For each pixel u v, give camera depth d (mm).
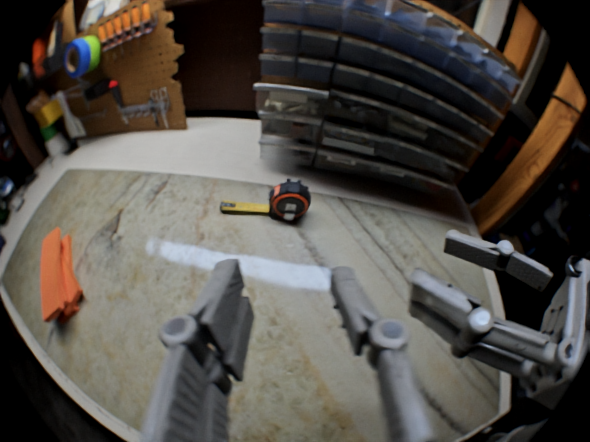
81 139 499
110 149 441
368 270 297
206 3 265
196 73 450
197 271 265
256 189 376
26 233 209
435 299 86
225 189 368
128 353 172
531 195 235
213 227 314
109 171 376
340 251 313
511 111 348
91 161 402
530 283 66
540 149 177
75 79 273
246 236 311
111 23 177
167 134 492
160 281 246
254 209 336
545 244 650
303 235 324
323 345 225
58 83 245
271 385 188
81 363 132
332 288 102
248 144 473
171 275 254
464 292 76
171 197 343
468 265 321
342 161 382
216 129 515
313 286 274
